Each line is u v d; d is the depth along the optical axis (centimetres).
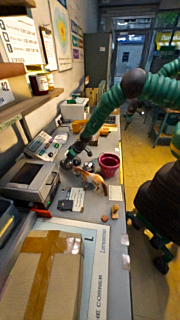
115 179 80.1
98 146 110.2
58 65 133.6
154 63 386.0
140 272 107.7
